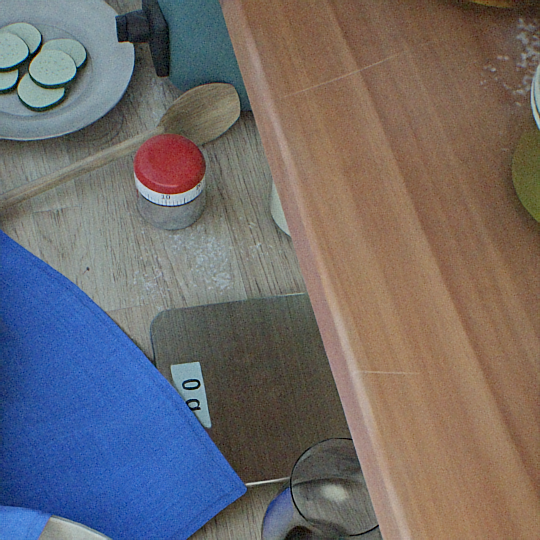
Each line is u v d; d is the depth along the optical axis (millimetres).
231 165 937
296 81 372
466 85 378
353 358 326
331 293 336
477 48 386
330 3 390
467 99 375
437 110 372
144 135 908
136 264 884
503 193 358
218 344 837
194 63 912
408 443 315
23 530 643
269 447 802
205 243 899
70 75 941
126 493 790
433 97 374
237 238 904
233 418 810
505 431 320
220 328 844
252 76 383
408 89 375
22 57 946
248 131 955
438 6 393
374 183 356
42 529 643
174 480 785
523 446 318
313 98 370
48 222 895
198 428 798
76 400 824
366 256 343
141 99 960
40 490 781
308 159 358
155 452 797
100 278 876
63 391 826
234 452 798
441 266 344
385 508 316
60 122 920
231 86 921
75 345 845
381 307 335
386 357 327
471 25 391
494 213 354
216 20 872
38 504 777
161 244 895
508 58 385
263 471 794
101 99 934
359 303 335
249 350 837
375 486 323
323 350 842
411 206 353
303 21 385
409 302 337
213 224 908
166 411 807
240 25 386
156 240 896
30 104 932
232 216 913
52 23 980
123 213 905
